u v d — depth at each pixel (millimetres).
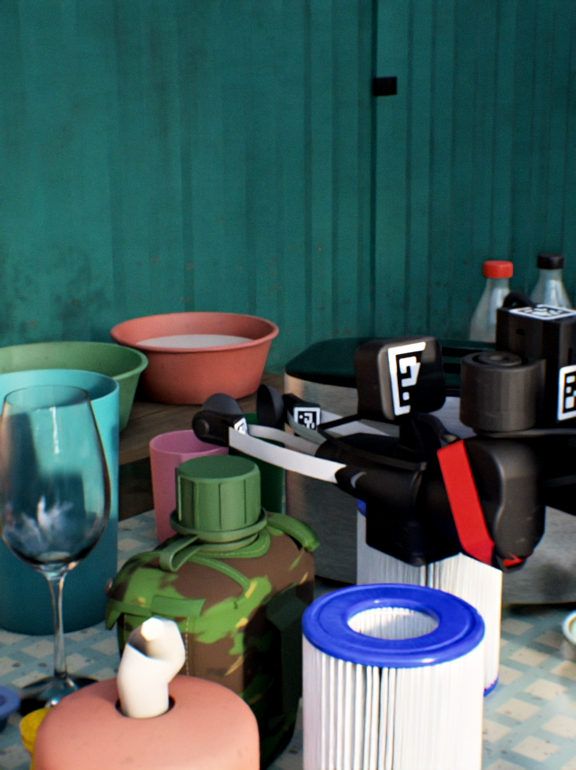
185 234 3204
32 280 2872
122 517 3187
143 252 3108
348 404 1109
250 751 711
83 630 1096
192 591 803
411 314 3987
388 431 1100
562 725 942
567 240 4616
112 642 1074
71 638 1082
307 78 3454
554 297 4591
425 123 3865
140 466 3225
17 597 1076
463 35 3956
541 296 4512
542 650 1055
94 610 1099
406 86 3762
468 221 4109
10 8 2726
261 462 1303
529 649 1056
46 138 2861
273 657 861
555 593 1099
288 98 3420
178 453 1234
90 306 3034
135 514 3247
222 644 809
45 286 2922
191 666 806
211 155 3223
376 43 3625
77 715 721
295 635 858
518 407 758
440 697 748
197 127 3191
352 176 3651
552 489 785
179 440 1302
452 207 4052
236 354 2670
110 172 2992
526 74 4238
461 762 771
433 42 3841
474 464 776
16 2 2729
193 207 3231
